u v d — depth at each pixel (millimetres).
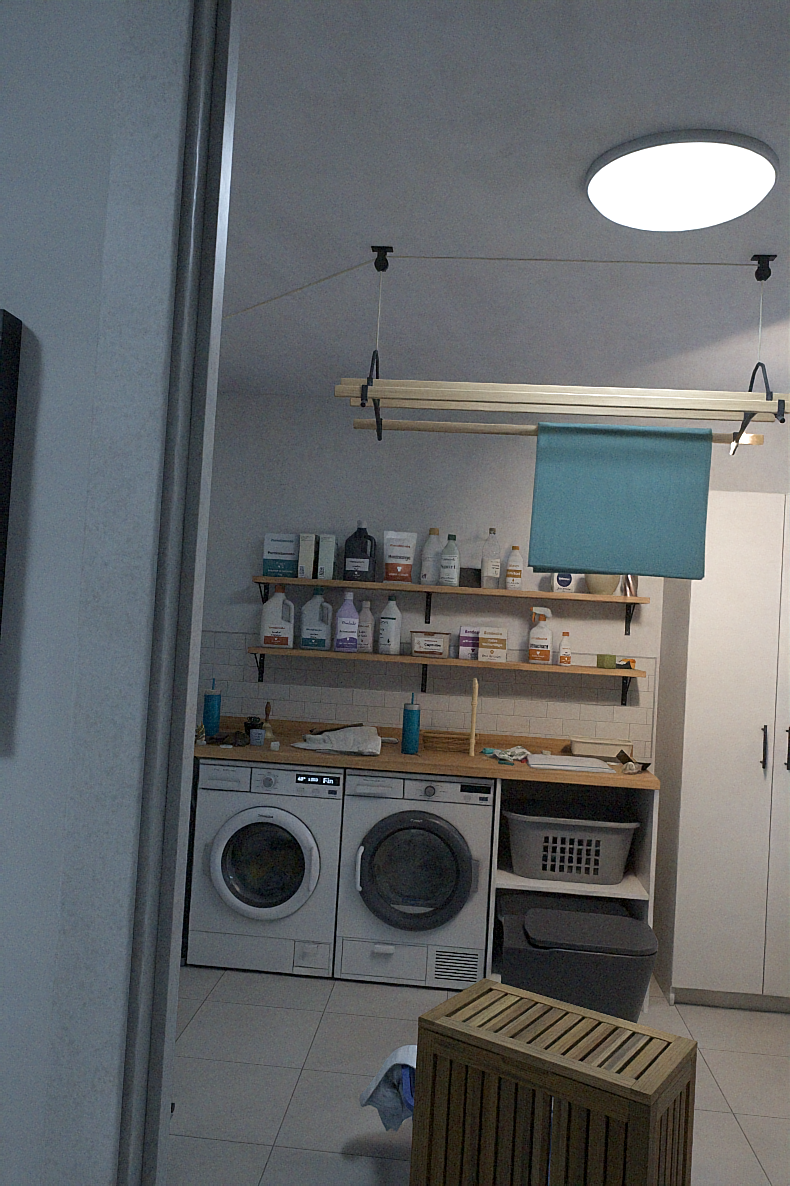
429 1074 1974
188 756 766
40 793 732
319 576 4251
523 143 2035
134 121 732
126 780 714
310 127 2020
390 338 3505
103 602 720
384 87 1851
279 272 2892
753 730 3726
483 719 4365
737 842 3717
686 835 3735
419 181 2239
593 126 1950
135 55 733
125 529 721
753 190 2075
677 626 3970
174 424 733
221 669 4483
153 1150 742
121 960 709
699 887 3723
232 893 3790
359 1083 2970
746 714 3731
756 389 3920
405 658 4166
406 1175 2493
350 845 3794
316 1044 3222
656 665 4303
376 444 4459
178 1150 2546
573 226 2439
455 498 4417
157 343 724
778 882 3698
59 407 741
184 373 739
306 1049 3181
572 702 4332
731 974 3701
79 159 747
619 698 4314
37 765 733
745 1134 2799
